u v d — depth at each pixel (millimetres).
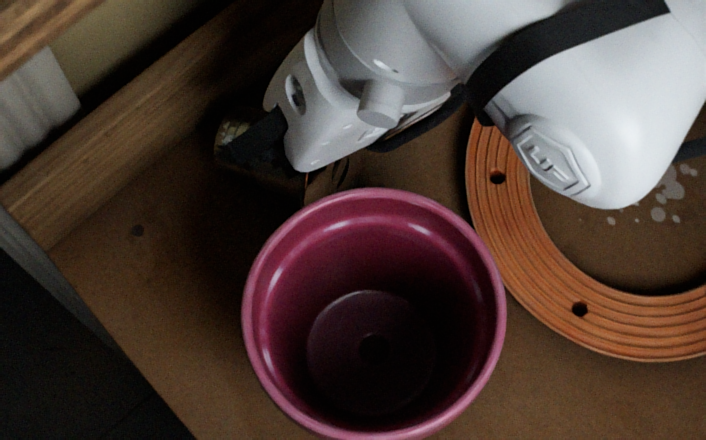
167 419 1486
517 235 653
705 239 676
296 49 472
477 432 628
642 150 337
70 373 1503
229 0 688
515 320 653
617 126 333
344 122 475
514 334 650
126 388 1499
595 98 332
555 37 331
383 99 428
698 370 645
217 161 645
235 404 629
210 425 623
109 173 642
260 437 622
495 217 655
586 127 337
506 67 338
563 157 348
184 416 625
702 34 348
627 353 630
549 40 330
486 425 629
